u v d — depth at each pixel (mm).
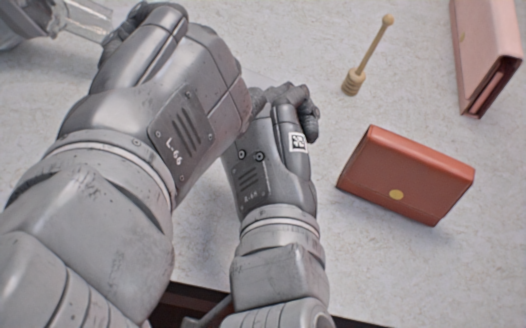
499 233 779
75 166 284
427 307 703
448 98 877
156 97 344
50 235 265
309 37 872
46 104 718
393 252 729
